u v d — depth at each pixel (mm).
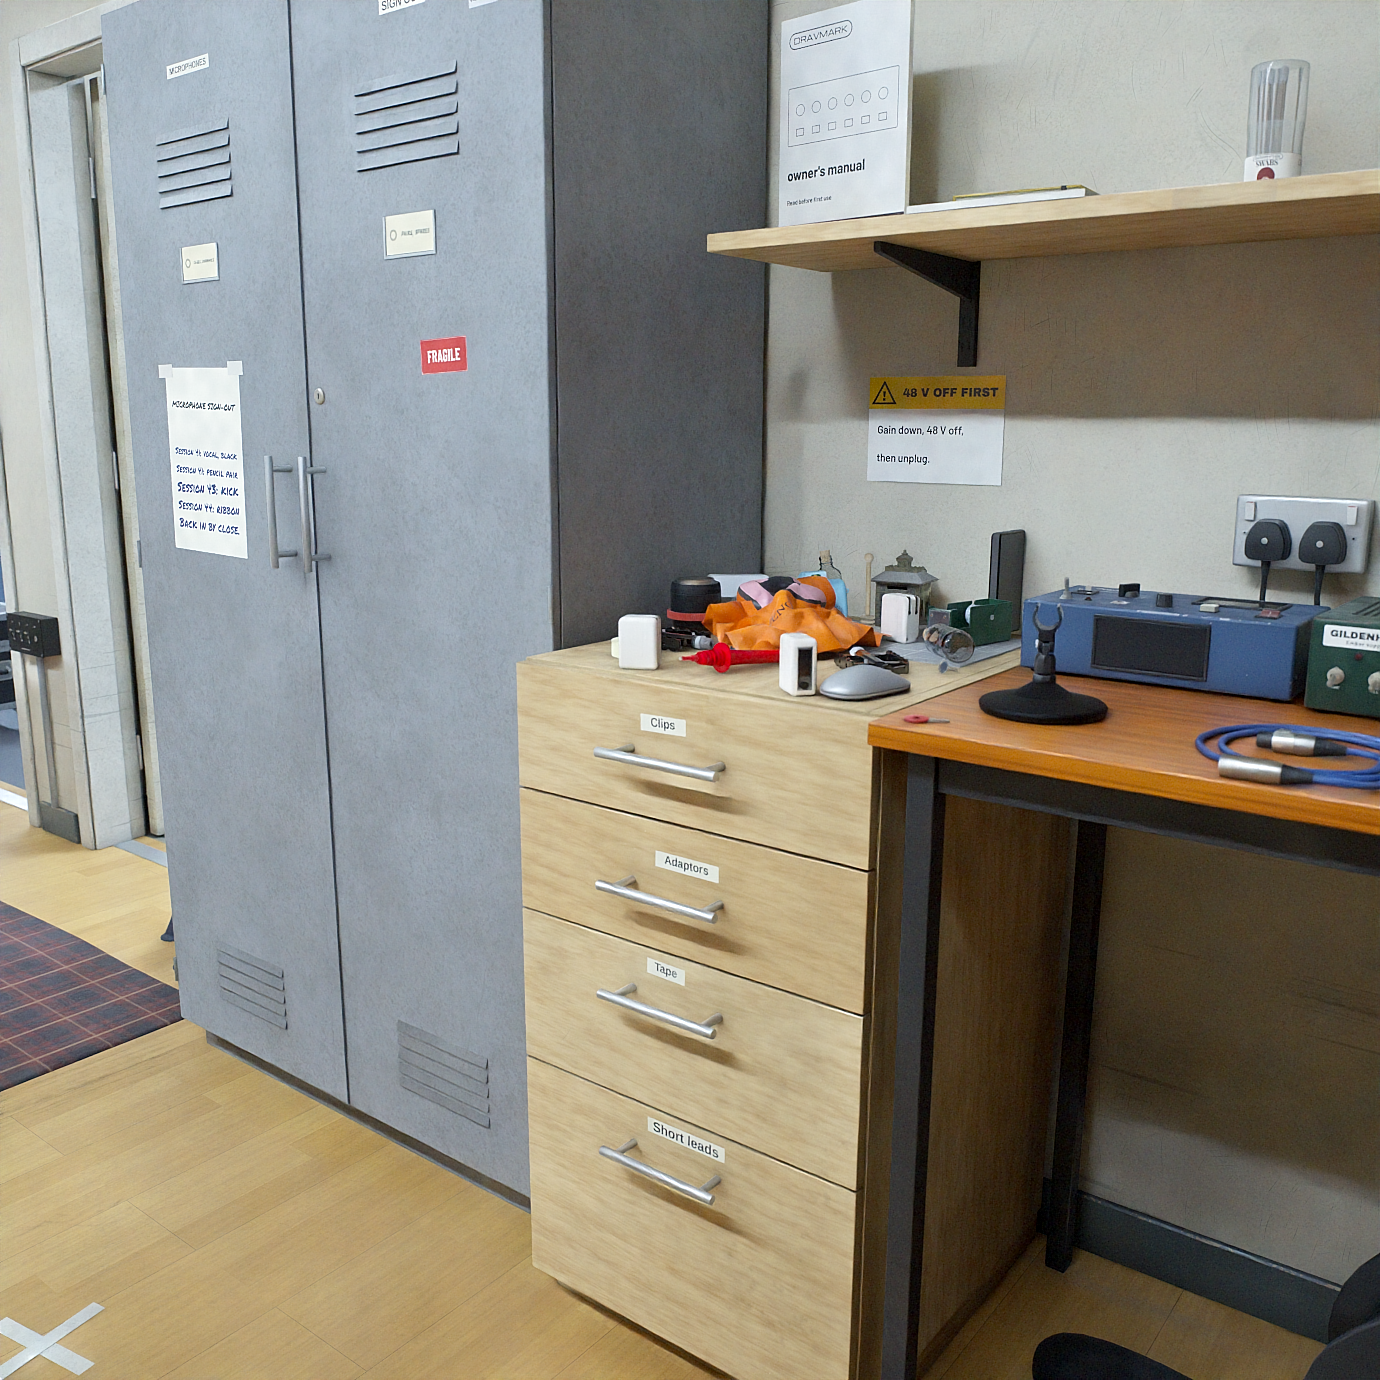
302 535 1850
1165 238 1465
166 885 3279
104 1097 2249
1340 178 1173
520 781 1582
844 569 1918
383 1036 2005
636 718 1447
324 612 1919
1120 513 1649
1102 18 1560
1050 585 1724
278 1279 1774
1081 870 1677
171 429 2095
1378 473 1458
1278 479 1525
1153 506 1622
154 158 2005
